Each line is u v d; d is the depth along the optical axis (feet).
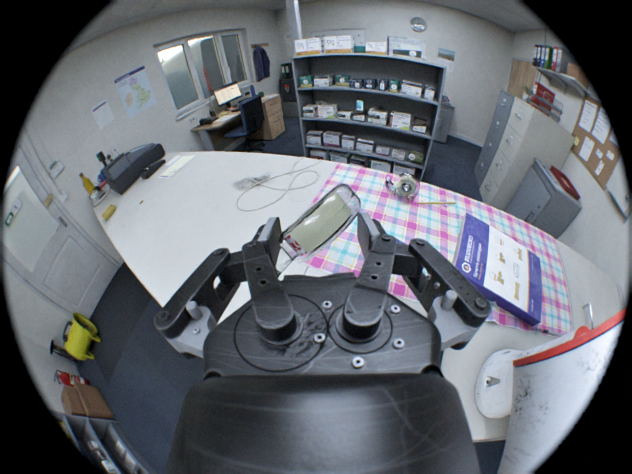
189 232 1.720
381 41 6.990
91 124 2.705
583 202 1.690
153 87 4.294
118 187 2.513
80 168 2.945
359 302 0.188
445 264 0.262
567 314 0.711
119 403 2.370
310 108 5.015
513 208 4.309
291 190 1.928
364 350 0.168
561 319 0.720
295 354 0.169
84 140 2.705
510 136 3.741
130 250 1.672
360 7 5.458
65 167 2.323
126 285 4.940
